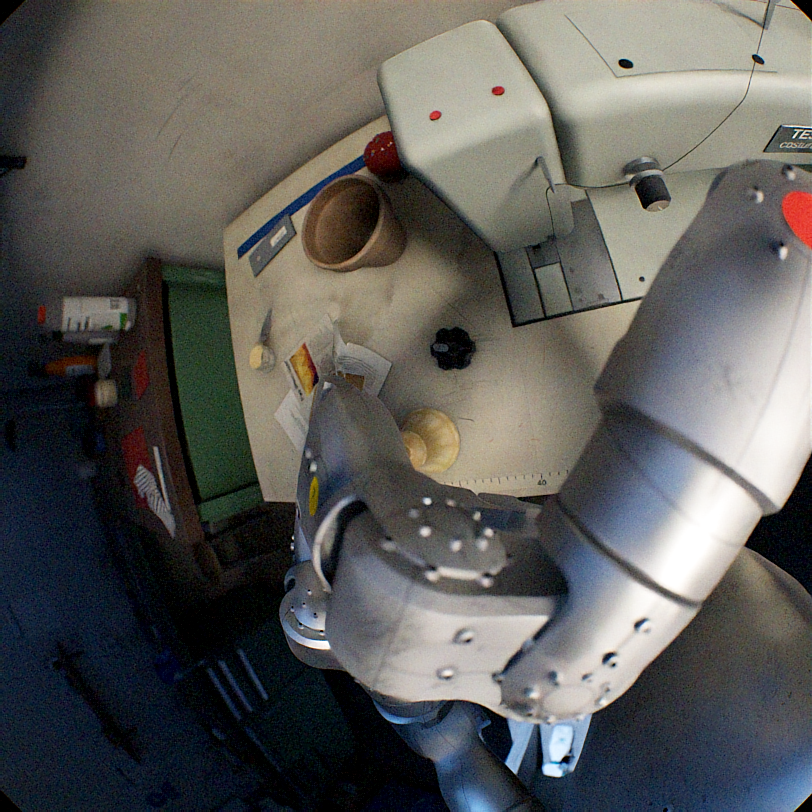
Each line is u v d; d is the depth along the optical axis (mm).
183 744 1132
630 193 273
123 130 255
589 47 76
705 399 54
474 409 395
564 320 333
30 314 532
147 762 864
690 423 55
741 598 120
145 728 997
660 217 262
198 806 905
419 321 414
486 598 72
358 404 166
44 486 1032
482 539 86
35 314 547
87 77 140
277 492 589
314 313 494
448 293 392
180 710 1247
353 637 77
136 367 626
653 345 65
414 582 73
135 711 1008
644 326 69
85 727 693
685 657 124
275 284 530
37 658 675
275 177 509
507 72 96
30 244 332
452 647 70
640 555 60
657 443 64
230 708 1109
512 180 149
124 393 696
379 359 446
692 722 78
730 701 69
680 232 254
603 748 118
